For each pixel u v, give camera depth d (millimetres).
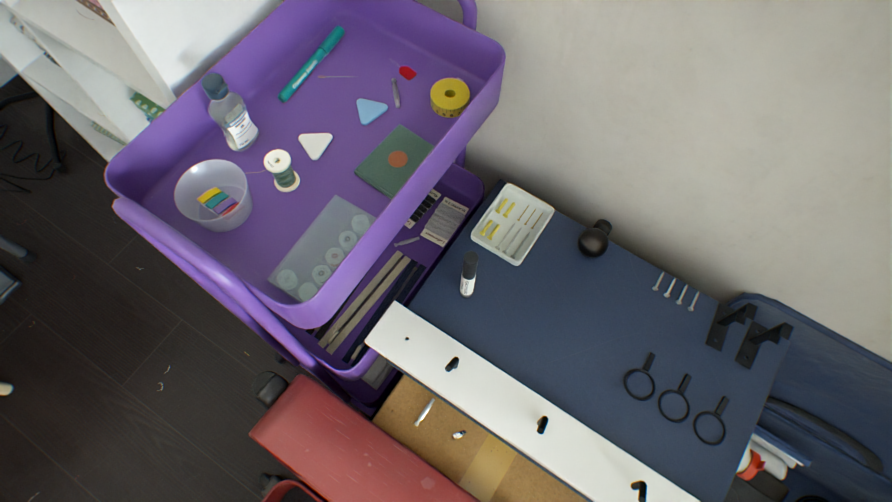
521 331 752
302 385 794
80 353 1271
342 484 728
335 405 779
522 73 743
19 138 1516
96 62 728
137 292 1333
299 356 751
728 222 739
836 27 472
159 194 649
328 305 557
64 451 1184
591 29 620
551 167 875
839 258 676
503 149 914
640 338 748
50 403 1225
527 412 692
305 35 741
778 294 797
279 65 726
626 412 708
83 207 1428
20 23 1053
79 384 1242
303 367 1185
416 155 660
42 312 1311
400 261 946
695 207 753
